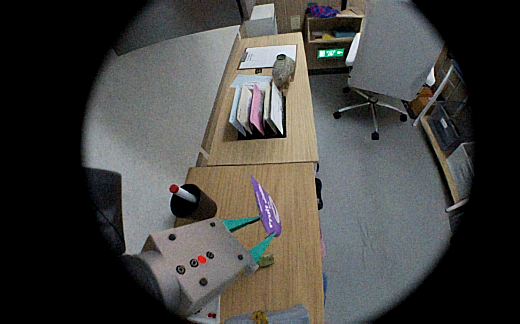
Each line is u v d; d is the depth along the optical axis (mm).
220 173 492
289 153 605
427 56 857
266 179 466
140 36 252
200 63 600
